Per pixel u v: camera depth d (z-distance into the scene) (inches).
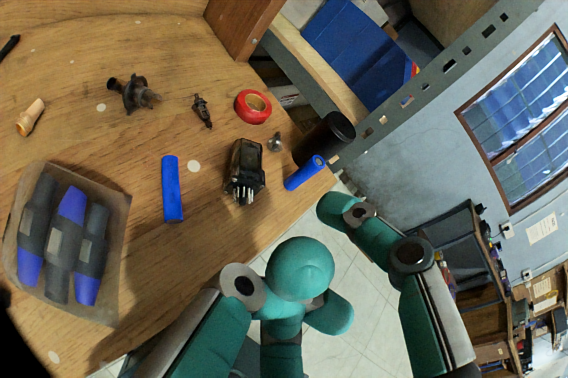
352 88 15.33
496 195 45.74
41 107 3.24
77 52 5.44
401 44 50.57
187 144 8.28
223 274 2.40
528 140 37.42
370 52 13.68
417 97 10.16
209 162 8.58
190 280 5.35
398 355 37.54
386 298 49.91
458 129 48.78
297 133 13.77
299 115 37.69
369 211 4.44
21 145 2.27
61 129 4.08
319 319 3.15
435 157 54.62
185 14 13.16
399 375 32.33
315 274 2.33
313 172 9.37
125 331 2.72
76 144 4.49
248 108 11.04
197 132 8.96
